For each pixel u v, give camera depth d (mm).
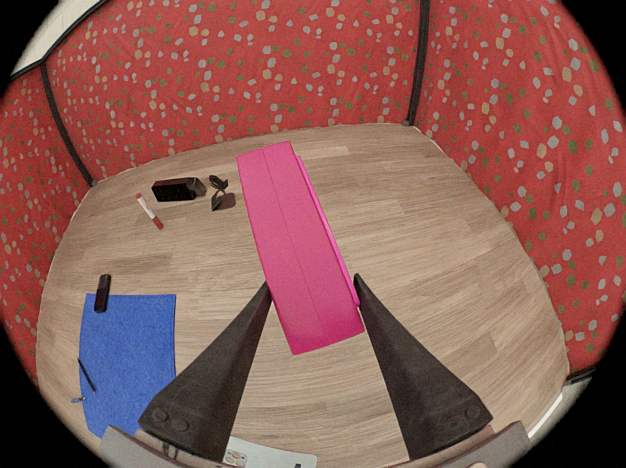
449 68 538
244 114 764
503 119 393
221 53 553
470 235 444
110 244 460
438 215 498
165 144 752
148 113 623
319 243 126
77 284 341
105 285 346
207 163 716
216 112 724
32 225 274
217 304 363
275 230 130
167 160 772
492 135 460
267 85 687
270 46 573
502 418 108
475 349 254
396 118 879
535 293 288
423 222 485
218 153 760
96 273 382
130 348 261
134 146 700
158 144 738
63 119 413
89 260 410
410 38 579
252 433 187
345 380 262
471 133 549
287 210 136
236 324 75
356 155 698
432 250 427
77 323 254
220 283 396
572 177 195
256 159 153
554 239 272
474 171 584
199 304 361
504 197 464
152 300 351
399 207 524
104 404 125
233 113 748
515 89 303
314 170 645
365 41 598
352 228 485
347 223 496
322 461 146
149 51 440
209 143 811
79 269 380
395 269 404
